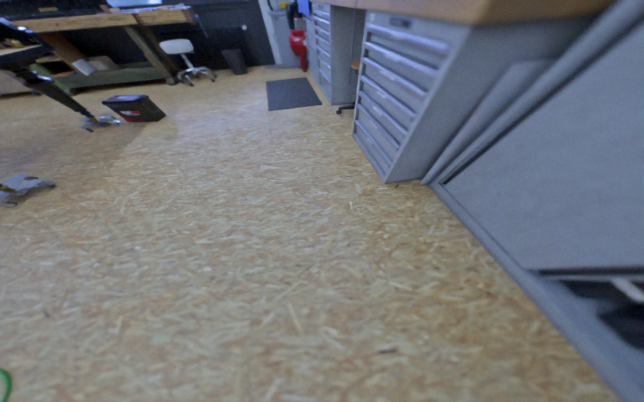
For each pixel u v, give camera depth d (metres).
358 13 1.251
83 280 0.818
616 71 0.384
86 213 1.084
